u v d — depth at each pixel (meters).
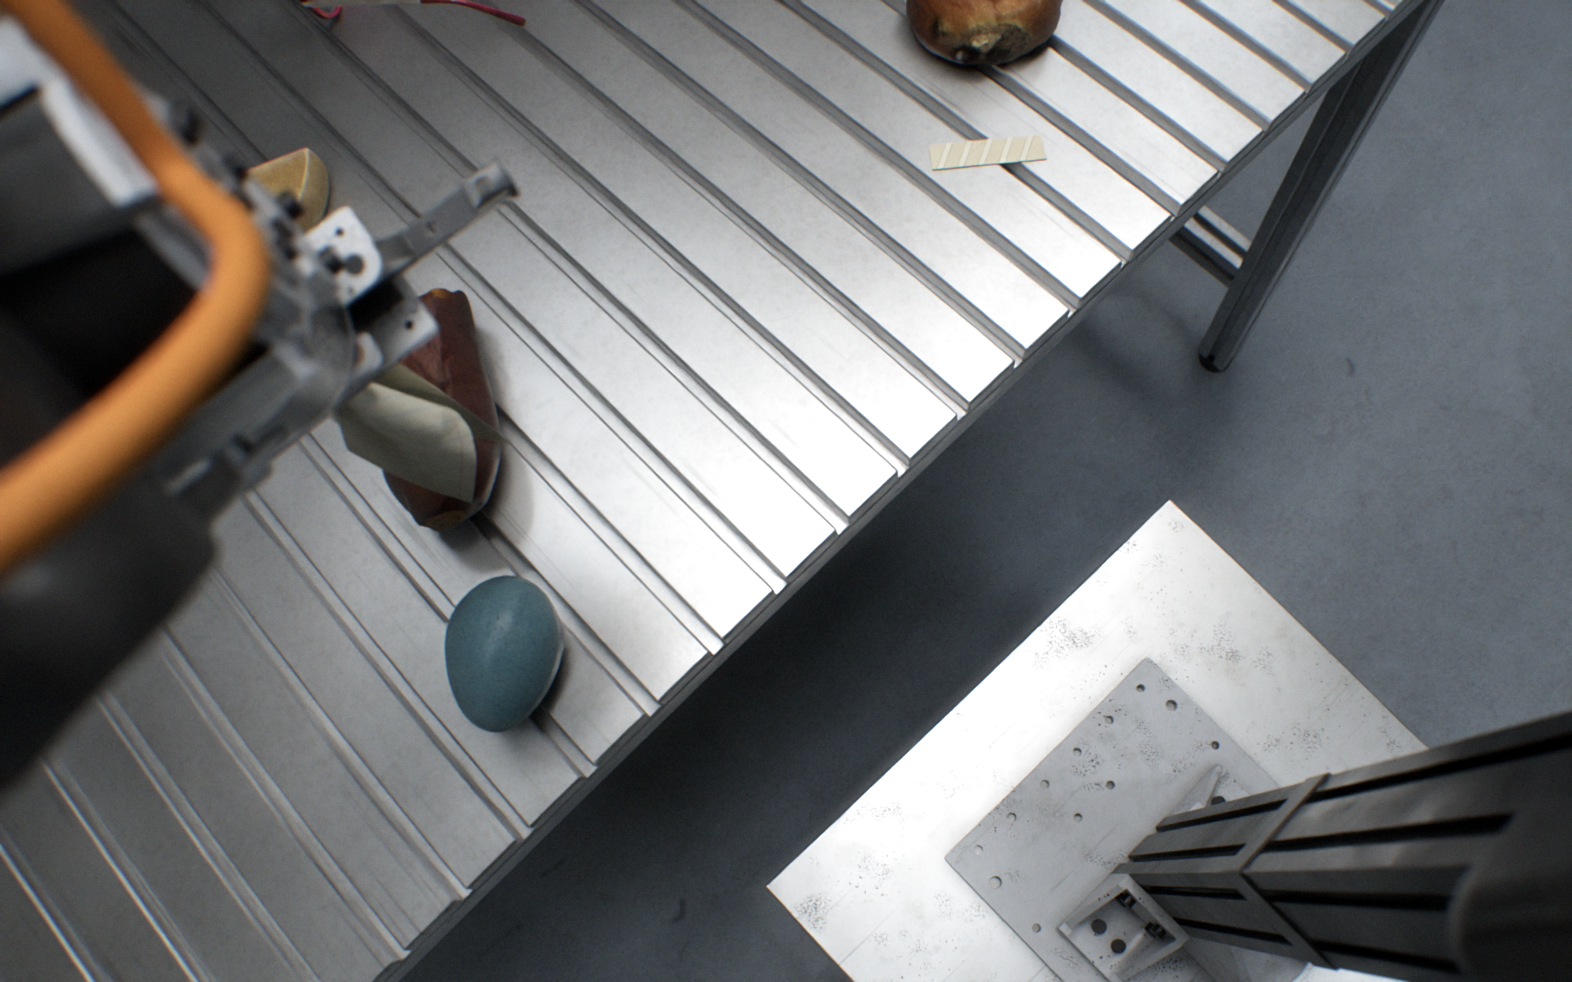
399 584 0.553
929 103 0.629
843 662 1.293
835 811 1.248
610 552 0.553
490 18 0.668
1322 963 0.434
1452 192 1.444
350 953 0.503
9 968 0.505
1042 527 1.329
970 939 0.755
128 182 0.153
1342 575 1.301
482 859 0.514
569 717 0.531
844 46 0.650
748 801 1.253
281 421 0.247
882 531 1.334
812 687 1.286
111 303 0.158
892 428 0.566
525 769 0.525
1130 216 0.596
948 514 1.337
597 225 0.606
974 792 0.782
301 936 0.506
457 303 0.552
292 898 0.511
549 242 0.614
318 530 0.563
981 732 0.793
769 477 0.561
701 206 0.607
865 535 1.334
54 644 0.108
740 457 0.565
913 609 1.307
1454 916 0.165
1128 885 0.684
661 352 0.596
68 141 0.151
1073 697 0.798
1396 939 0.335
